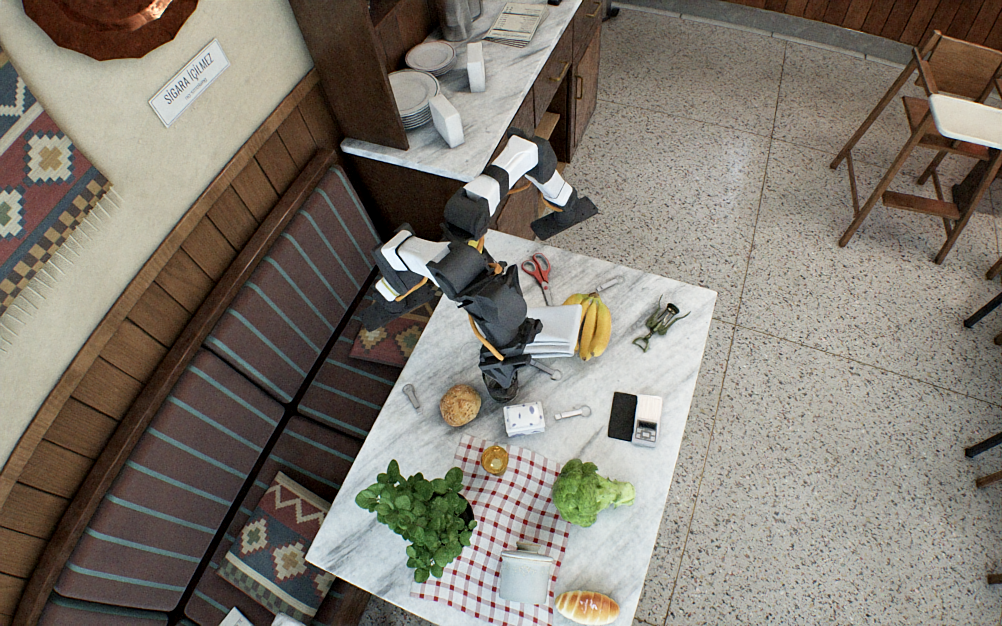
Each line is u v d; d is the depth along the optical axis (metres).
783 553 1.715
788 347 2.093
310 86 1.380
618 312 1.362
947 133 1.609
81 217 0.895
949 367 1.995
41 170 0.794
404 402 1.275
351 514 1.150
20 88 0.712
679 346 1.303
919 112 1.957
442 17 1.729
